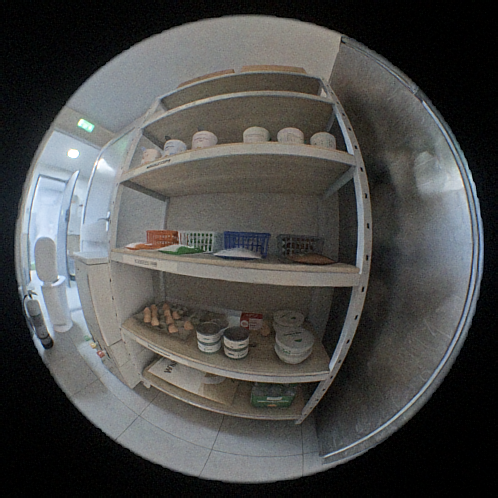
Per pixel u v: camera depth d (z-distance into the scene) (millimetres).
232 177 524
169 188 613
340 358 284
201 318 611
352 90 196
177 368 499
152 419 209
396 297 207
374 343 235
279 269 313
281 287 686
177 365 521
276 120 459
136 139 388
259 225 695
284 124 478
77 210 1501
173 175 478
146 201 796
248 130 359
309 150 290
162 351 366
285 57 331
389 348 171
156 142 536
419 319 114
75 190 1304
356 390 200
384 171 239
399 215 212
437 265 94
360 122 262
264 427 304
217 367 343
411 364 77
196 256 385
